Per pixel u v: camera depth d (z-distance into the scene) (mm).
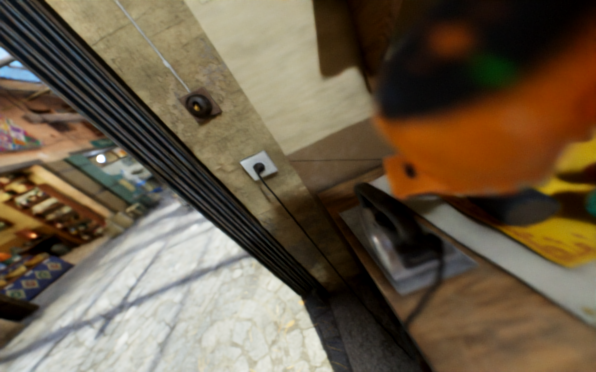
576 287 213
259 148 552
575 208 280
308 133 554
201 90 446
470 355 207
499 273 258
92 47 393
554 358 183
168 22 388
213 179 584
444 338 226
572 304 204
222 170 574
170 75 437
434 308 254
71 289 2712
